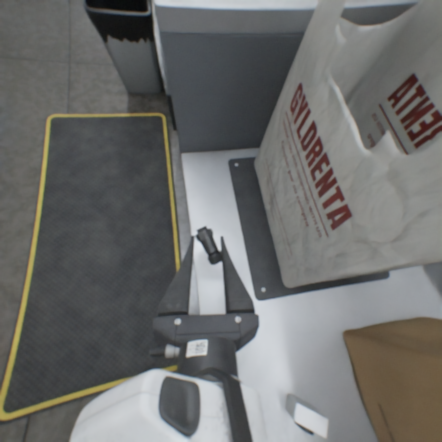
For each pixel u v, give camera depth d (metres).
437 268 0.496
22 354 0.815
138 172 1.119
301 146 0.300
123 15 0.969
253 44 0.338
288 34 0.336
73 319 0.863
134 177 1.107
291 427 0.368
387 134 0.173
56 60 1.333
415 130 0.315
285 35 0.336
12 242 0.952
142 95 1.317
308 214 0.305
